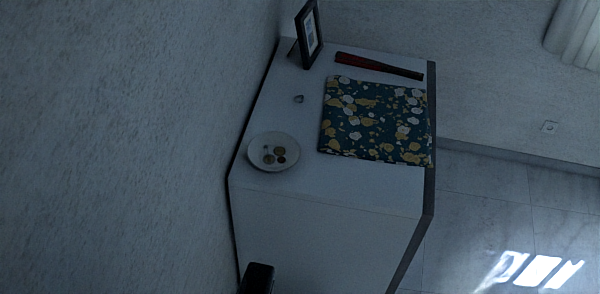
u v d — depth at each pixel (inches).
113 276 20.49
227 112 36.71
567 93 88.00
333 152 40.70
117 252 20.70
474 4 78.91
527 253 88.93
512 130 98.71
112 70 17.62
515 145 101.77
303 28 44.41
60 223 15.42
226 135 37.69
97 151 17.58
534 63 84.88
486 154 105.15
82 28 14.77
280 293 53.32
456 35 84.59
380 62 48.06
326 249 43.80
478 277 85.35
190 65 26.52
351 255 43.83
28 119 12.72
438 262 87.42
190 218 31.69
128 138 20.26
